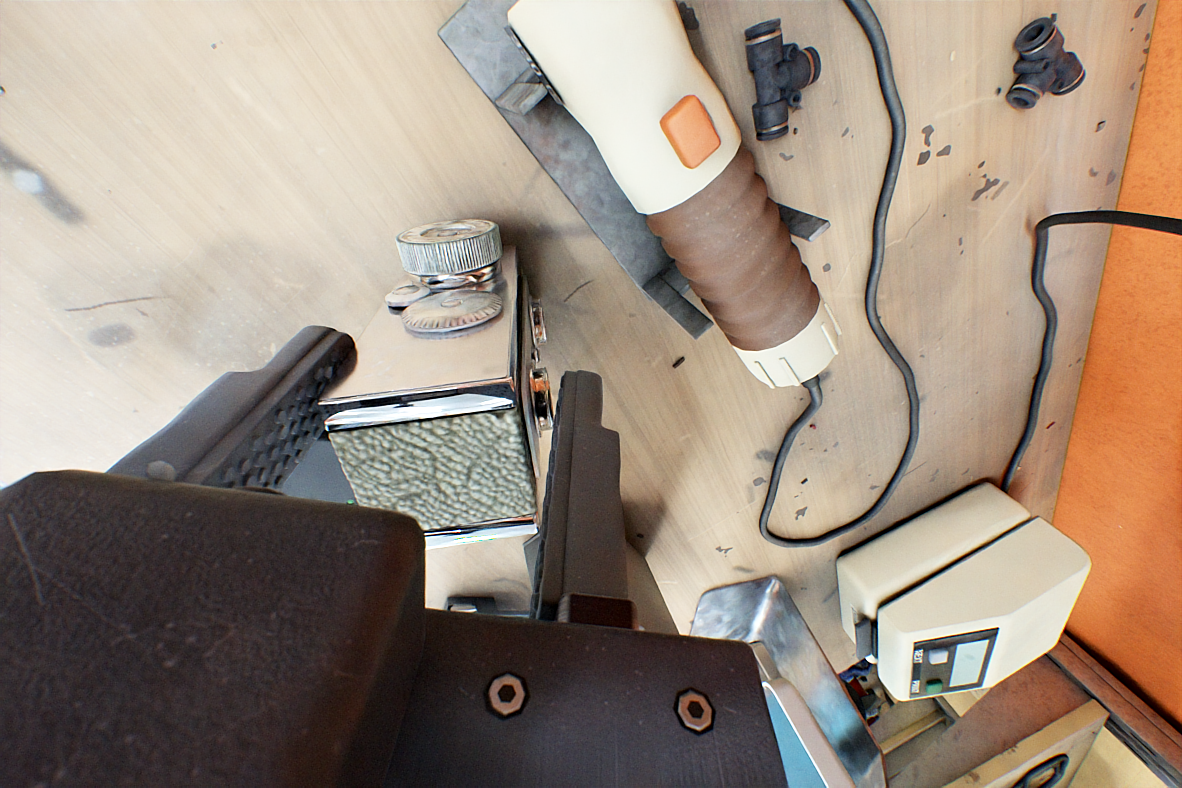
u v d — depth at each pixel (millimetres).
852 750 355
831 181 251
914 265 296
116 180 169
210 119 168
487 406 114
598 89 139
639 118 145
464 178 201
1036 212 304
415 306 146
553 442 115
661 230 175
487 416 116
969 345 349
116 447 213
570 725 51
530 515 133
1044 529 395
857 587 411
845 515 413
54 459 208
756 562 409
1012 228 305
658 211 166
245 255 191
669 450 313
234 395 98
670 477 326
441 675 52
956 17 228
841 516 412
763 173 238
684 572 386
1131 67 271
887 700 1927
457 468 122
